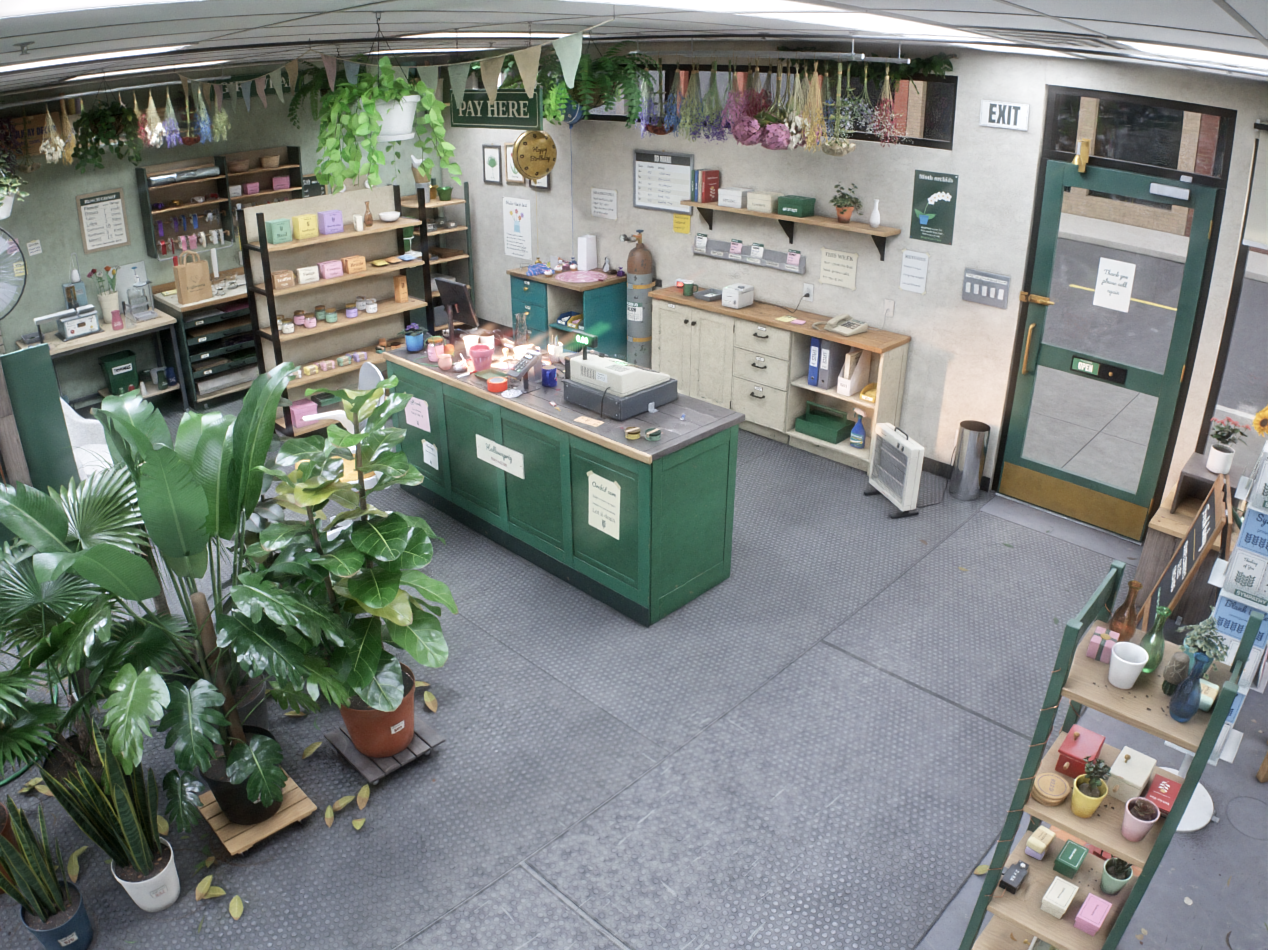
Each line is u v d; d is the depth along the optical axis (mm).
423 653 3096
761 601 4503
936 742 3517
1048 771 1825
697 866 2967
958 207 5174
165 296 6871
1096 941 1756
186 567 3037
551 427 4342
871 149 5454
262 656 2632
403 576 3182
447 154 2916
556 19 3547
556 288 7321
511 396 4558
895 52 5108
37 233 6089
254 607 2595
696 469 4203
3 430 3078
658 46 6351
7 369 3100
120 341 6872
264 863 2912
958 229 5222
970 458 5395
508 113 3957
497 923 2736
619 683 3908
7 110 5606
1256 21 1555
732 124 4693
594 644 4171
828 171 5727
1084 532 5131
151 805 2628
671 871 2948
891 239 5569
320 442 2890
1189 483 4447
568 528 4500
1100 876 1927
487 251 8564
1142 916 2639
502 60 3094
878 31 3708
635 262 6916
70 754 2859
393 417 5446
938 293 5458
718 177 6339
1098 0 1708
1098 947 1740
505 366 5003
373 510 3008
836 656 4069
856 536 5111
